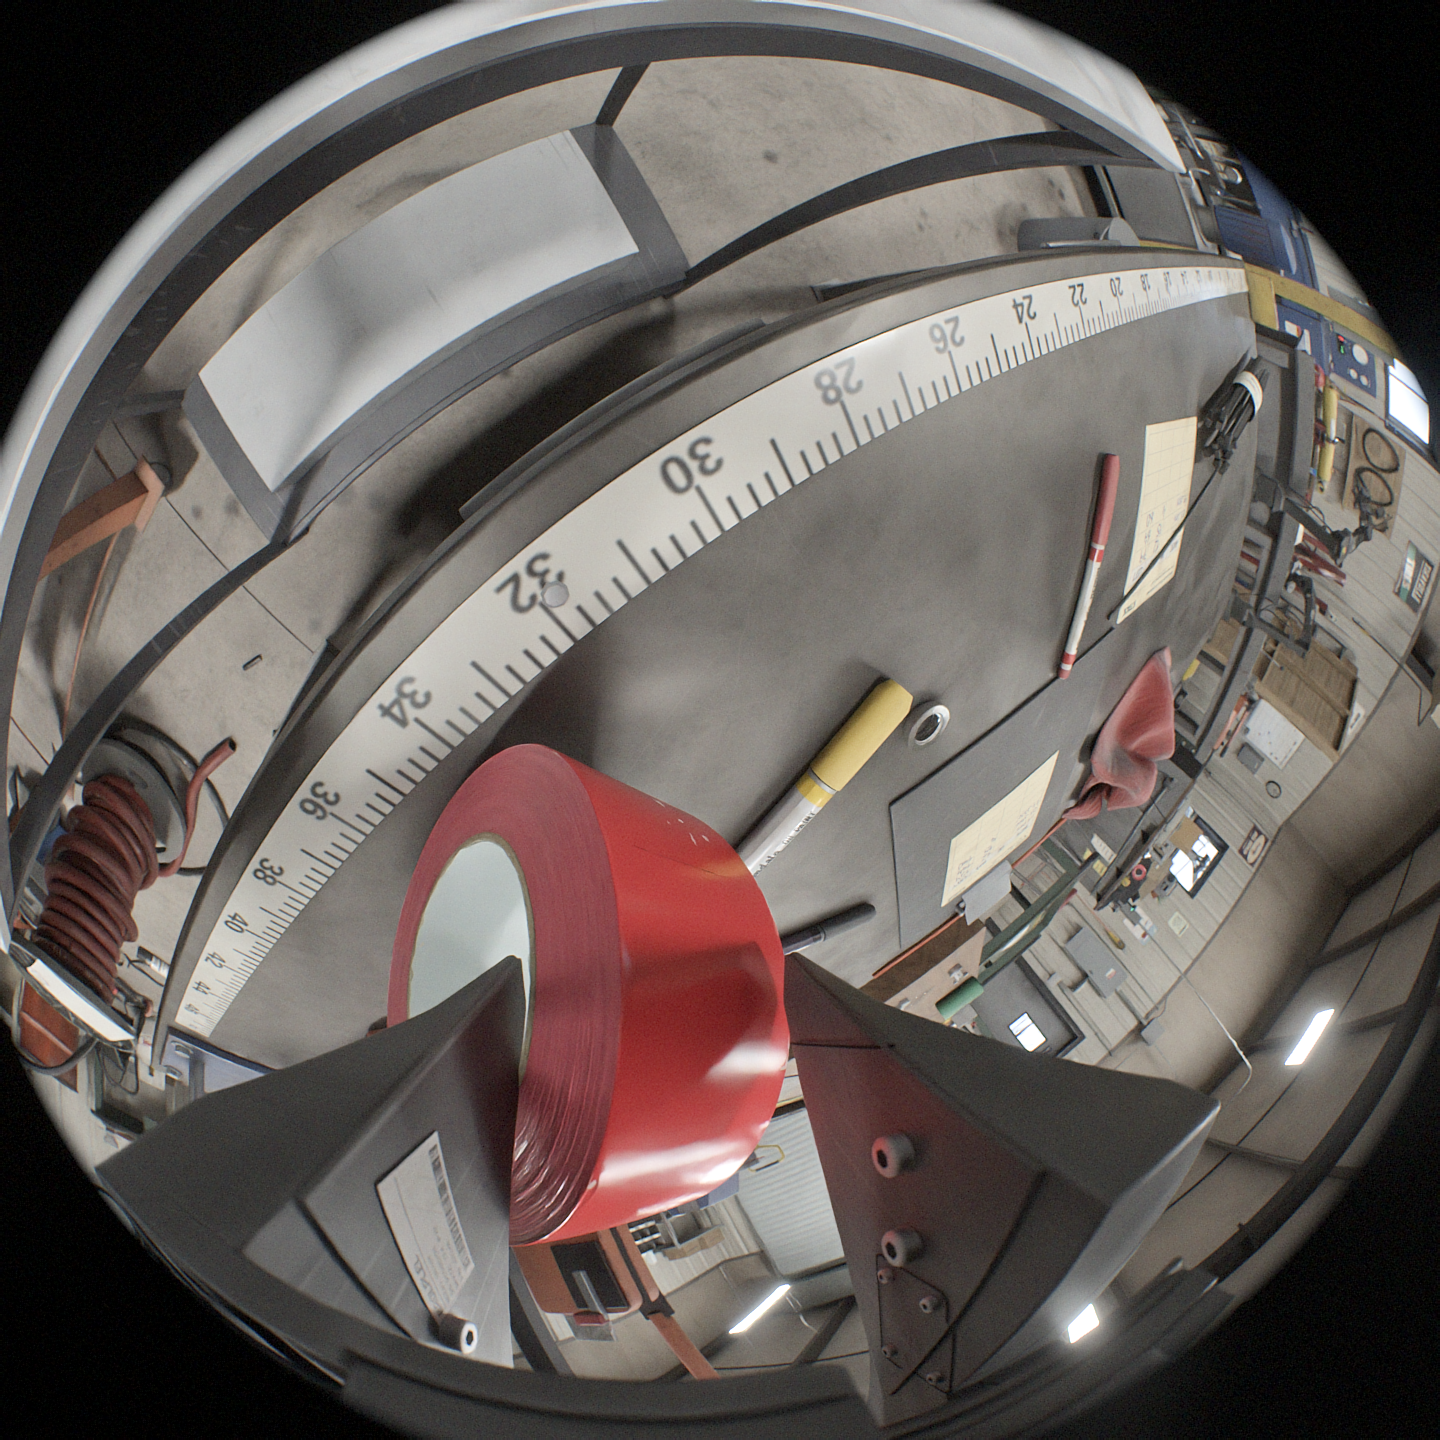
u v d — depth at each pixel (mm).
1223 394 179
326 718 106
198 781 684
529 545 107
